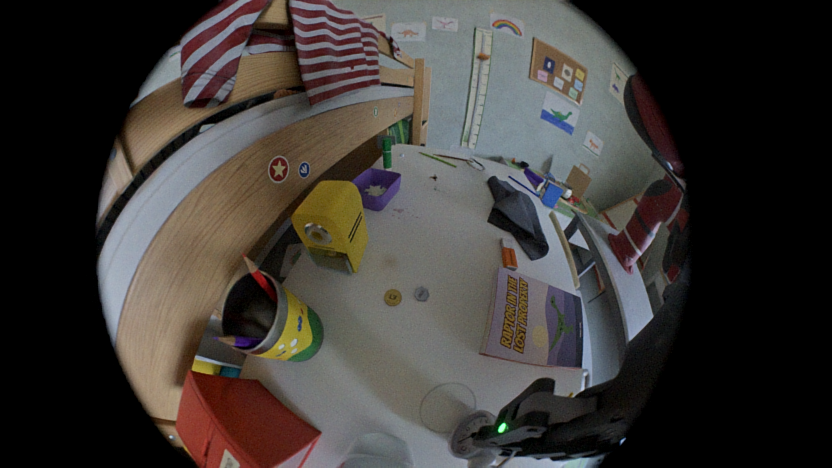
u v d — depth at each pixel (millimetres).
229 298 104
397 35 657
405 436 101
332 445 87
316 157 268
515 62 561
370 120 413
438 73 898
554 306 168
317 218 153
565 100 566
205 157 95
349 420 112
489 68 706
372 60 257
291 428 76
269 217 205
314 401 122
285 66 112
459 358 159
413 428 108
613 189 763
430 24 515
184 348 61
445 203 333
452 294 211
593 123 517
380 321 191
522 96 779
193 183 91
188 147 68
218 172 106
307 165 253
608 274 228
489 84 829
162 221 57
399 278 228
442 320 190
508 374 136
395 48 315
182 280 78
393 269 237
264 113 152
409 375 150
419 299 207
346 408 122
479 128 1176
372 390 138
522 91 743
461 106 1083
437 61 808
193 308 89
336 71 195
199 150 83
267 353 91
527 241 253
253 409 67
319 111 259
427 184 379
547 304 172
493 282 217
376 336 179
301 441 65
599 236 304
